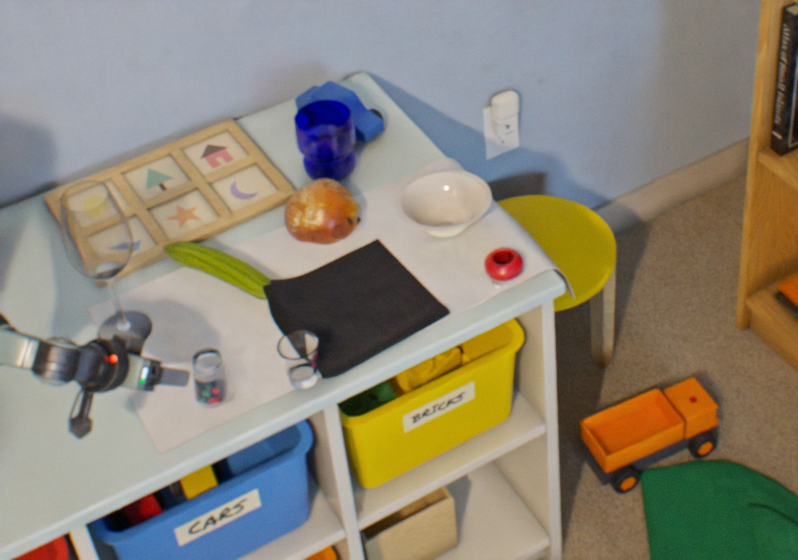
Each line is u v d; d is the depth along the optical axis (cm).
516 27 229.7
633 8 242.4
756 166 223.8
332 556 186.4
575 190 258.9
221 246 182.6
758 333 245.3
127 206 189.9
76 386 163.5
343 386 161.0
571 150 252.6
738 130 276.5
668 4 246.8
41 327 172.1
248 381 162.4
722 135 274.6
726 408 232.7
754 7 260.0
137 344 144.8
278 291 171.7
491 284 173.5
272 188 191.2
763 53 210.4
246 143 199.2
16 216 190.3
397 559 198.7
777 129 218.6
